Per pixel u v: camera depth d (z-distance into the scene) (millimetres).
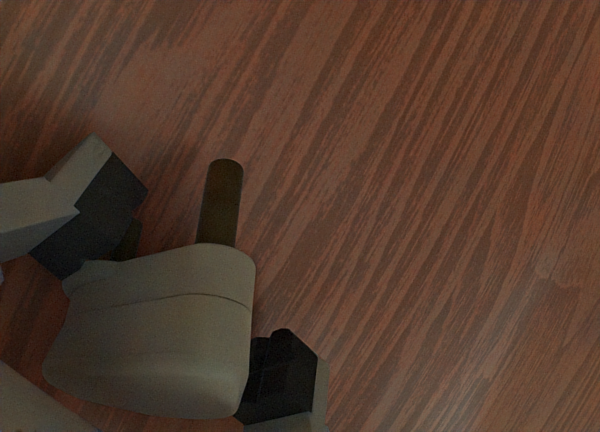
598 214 182
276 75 108
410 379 157
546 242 170
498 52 134
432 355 158
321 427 99
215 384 71
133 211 103
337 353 139
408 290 144
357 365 144
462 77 131
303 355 105
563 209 169
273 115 110
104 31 89
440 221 142
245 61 104
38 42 84
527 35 138
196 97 102
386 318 144
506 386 186
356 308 137
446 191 140
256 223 116
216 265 75
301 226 122
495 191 149
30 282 97
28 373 101
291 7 105
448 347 161
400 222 135
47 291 99
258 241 118
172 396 81
